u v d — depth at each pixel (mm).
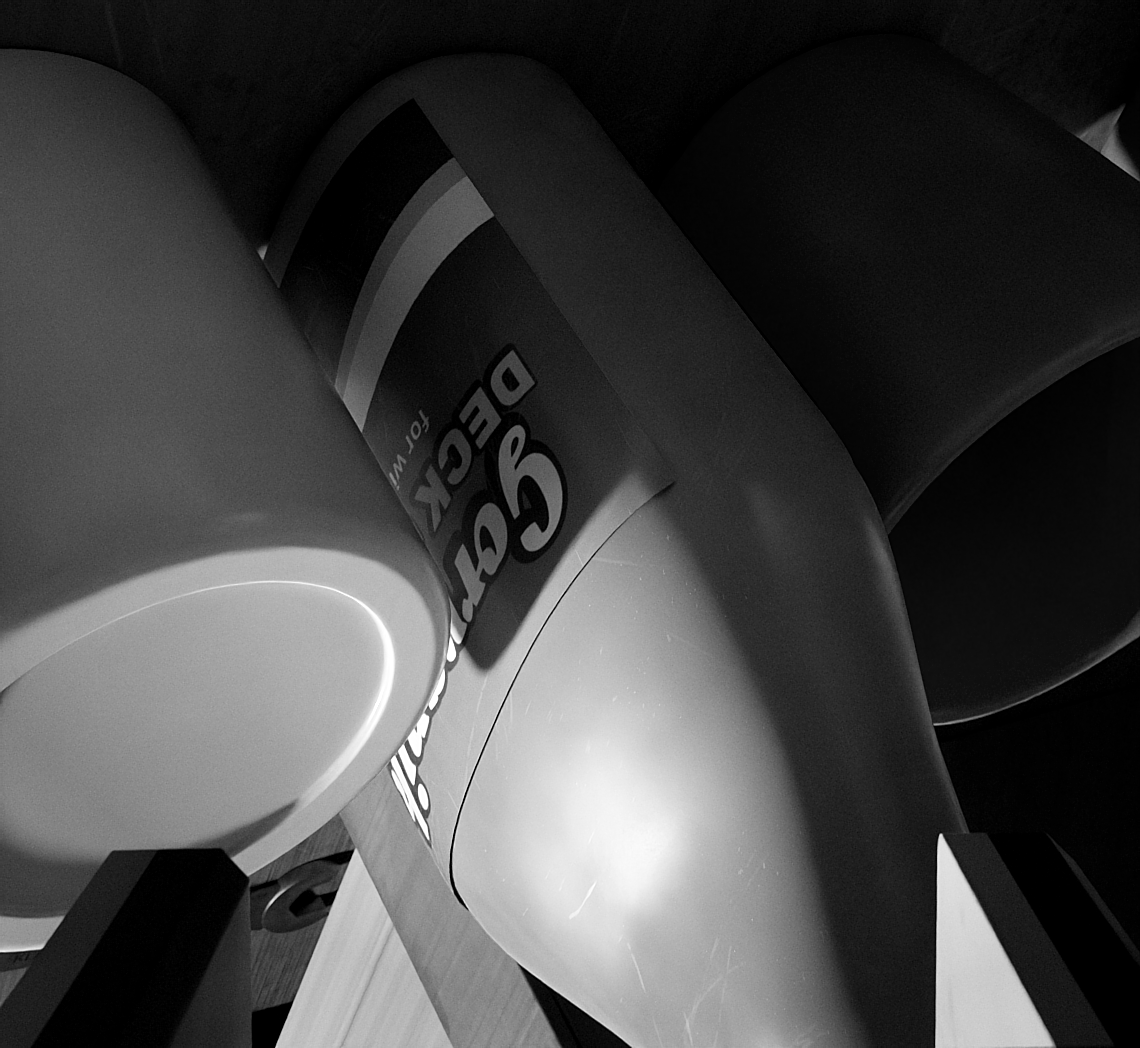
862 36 421
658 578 297
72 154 309
